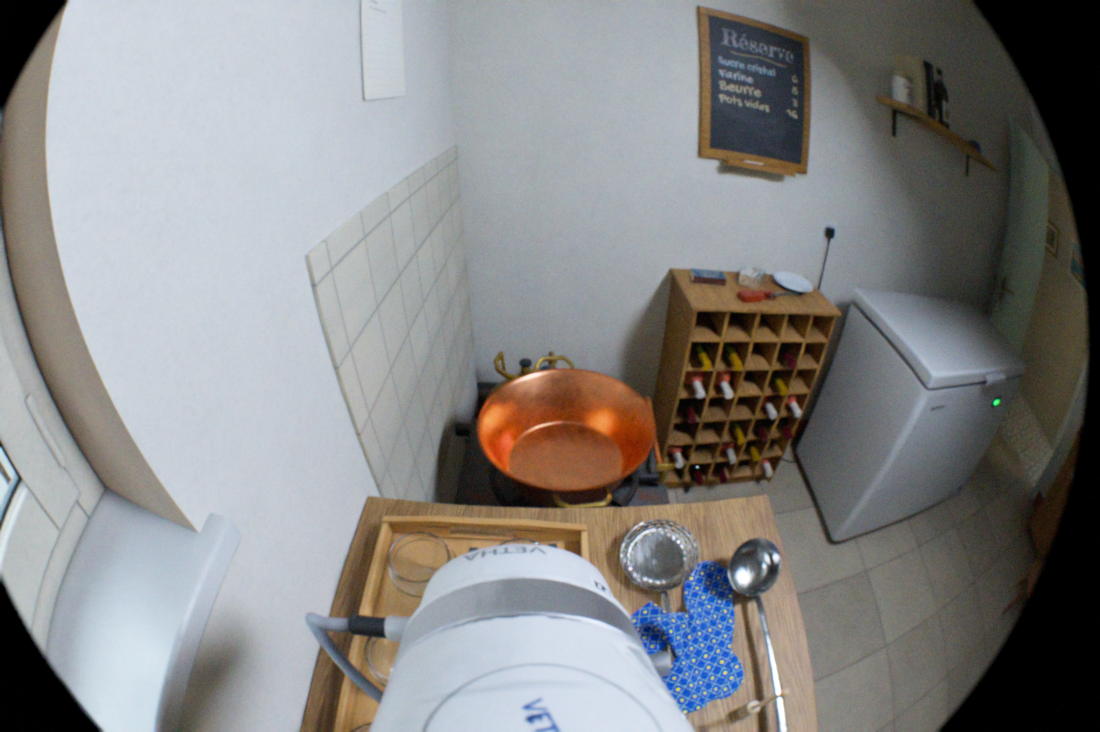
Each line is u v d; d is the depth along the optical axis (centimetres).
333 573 49.8
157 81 17.8
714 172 122.4
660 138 118.7
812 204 122.7
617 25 99.9
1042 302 117.3
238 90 28.8
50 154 9.3
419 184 88.7
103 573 18.7
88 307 16.1
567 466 101.2
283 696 29.8
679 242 136.7
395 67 67.4
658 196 129.0
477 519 55.1
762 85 102.6
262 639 30.5
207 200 28.4
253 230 36.2
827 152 111.2
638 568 51.7
